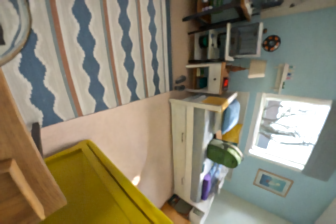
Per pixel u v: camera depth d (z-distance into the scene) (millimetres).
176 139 1892
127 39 1084
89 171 656
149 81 1390
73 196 528
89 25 830
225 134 2110
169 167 2124
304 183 1670
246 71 1837
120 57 1069
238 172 2420
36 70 662
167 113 1779
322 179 1471
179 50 1720
